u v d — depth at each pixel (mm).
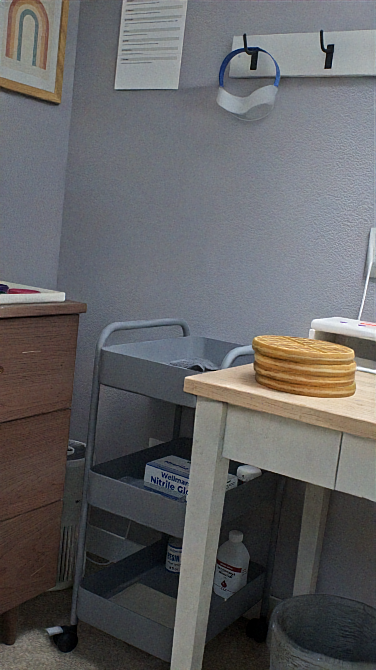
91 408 1681
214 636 1704
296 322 1869
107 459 2229
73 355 1677
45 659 1715
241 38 1879
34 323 1554
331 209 1800
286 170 1856
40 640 1788
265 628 1877
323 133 1798
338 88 1770
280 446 1231
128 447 2183
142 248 2109
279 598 1946
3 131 2014
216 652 1820
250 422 1258
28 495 1630
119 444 2201
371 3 1715
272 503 1939
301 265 1851
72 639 1747
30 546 1665
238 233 1941
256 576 1937
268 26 1857
